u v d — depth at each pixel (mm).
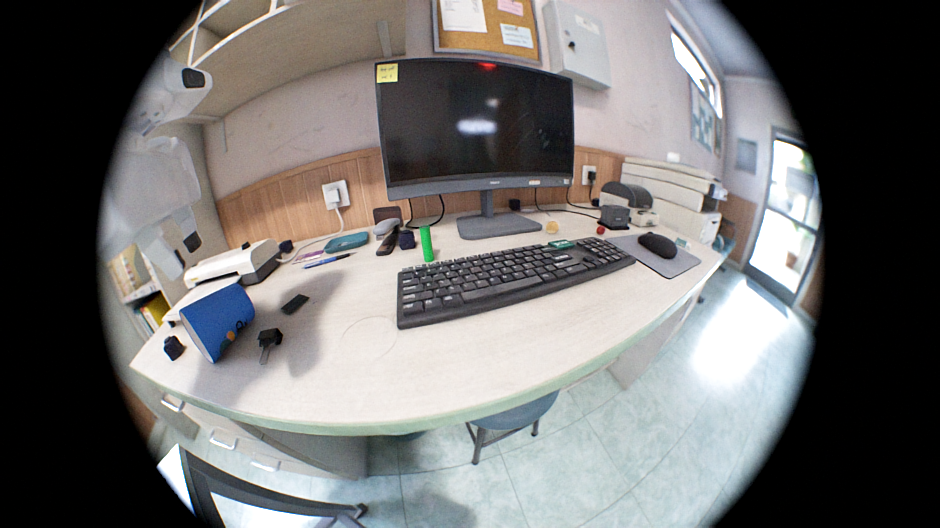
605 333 182
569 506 307
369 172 558
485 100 381
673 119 689
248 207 468
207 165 334
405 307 226
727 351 513
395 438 613
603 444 479
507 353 181
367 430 124
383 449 564
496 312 236
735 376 356
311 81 375
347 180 550
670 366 660
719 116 749
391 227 426
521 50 457
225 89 187
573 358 163
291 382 141
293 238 572
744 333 511
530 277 264
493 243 422
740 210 997
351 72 403
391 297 275
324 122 454
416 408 135
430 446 591
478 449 459
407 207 638
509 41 434
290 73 304
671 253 279
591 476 382
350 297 277
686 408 426
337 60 344
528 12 374
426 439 618
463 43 422
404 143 390
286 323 220
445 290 252
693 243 360
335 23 196
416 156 409
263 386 128
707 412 336
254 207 478
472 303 236
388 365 174
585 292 250
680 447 297
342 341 200
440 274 288
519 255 324
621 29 404
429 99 356
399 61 298
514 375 158
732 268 1208
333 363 171
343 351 187
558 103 409
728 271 1185
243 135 362
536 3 357
